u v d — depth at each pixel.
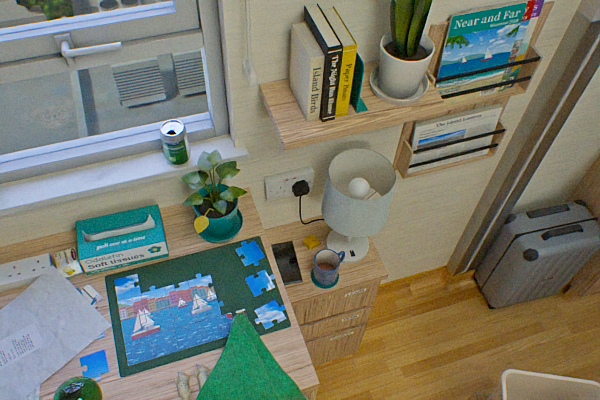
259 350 1.333
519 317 2.571
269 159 1.559
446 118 1.640
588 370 2.432
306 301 1.717
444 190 2.023
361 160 1.607
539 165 2.106
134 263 1.462
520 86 1.597
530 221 2.245
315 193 1.768
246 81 1.303
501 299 2.458
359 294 1.847
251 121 1.415
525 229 2.222
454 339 2.499
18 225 1.443
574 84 1.643
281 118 1.255
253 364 1.293
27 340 1.330
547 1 1.415
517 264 2.240
